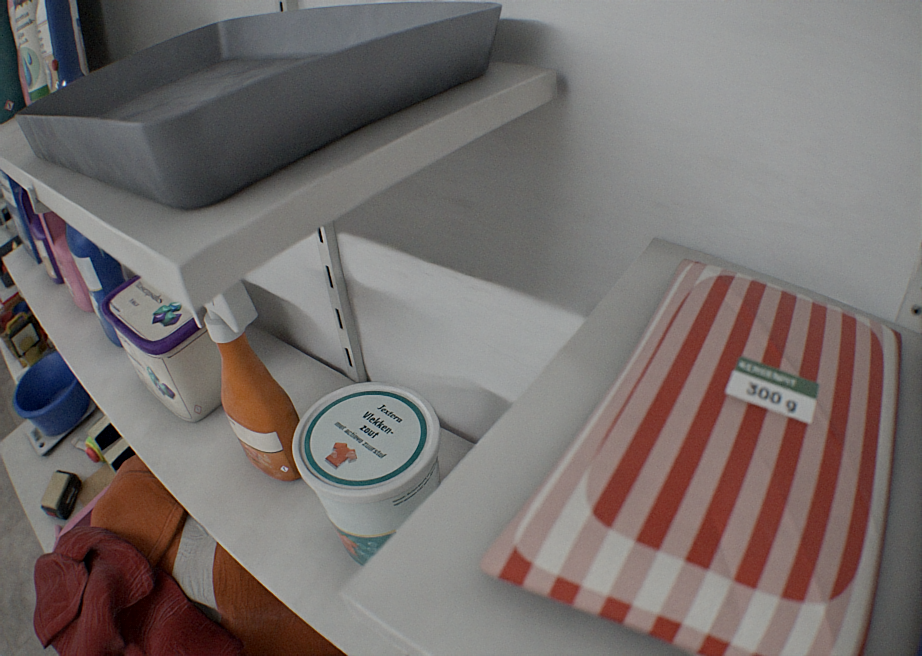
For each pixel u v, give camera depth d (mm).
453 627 162
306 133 210
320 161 214
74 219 231
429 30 238
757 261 312
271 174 209
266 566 464
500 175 393
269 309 720
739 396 188
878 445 170
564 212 379
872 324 224
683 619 141
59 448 1125
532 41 320
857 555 138
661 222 339
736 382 193
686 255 315
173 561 546
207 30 414
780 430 175
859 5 196
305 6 405
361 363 640
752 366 198
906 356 237
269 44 396
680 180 316
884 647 130
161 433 592
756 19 236
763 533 148
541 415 230
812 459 164
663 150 312
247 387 476
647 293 289
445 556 182
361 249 532
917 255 242
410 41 232
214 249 171
